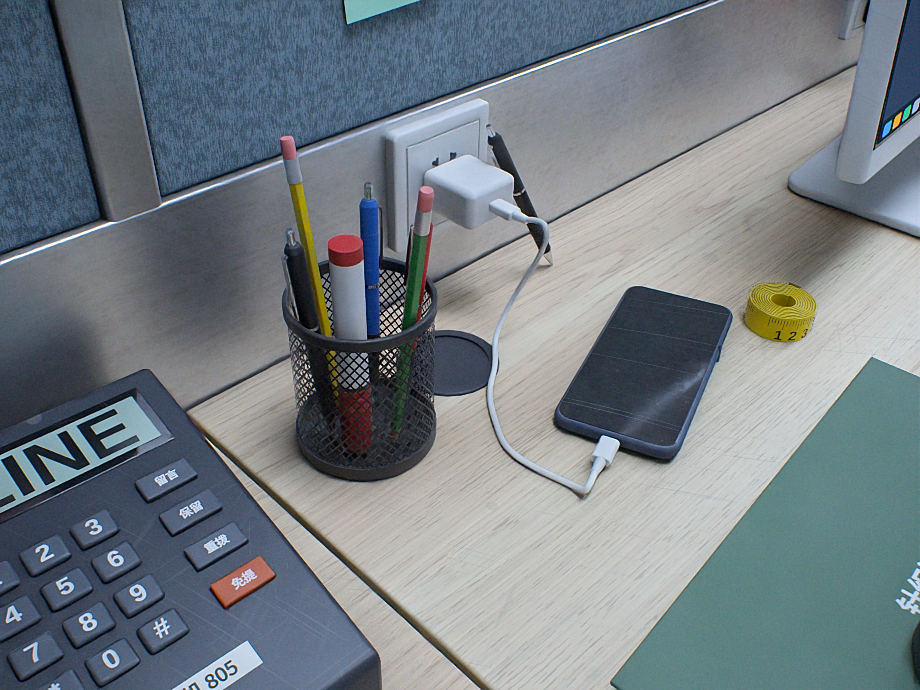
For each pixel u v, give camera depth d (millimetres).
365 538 478
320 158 541
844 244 730
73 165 439
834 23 964
